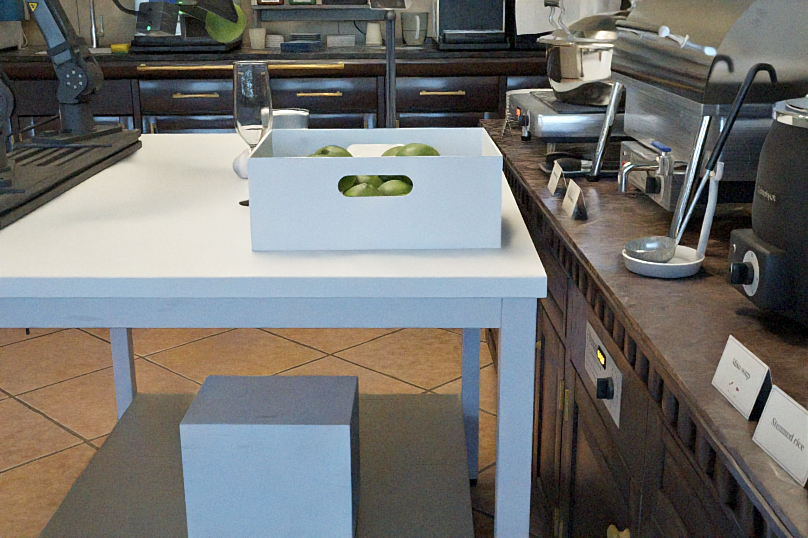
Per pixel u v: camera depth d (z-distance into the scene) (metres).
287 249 1.262
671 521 1.177
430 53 3.749
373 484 1.984
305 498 1.724
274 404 1.767
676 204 1.622
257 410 1.743
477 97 3.808
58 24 1.813
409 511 1.882
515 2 3.742
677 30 1.644
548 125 2.186
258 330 3.565
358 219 1.252
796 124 1.112
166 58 3.728
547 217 1.810
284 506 1.729
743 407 0.949
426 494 1.944
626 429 1.393
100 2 4.349
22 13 3.928
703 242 1.417
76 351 3.373
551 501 2.022
